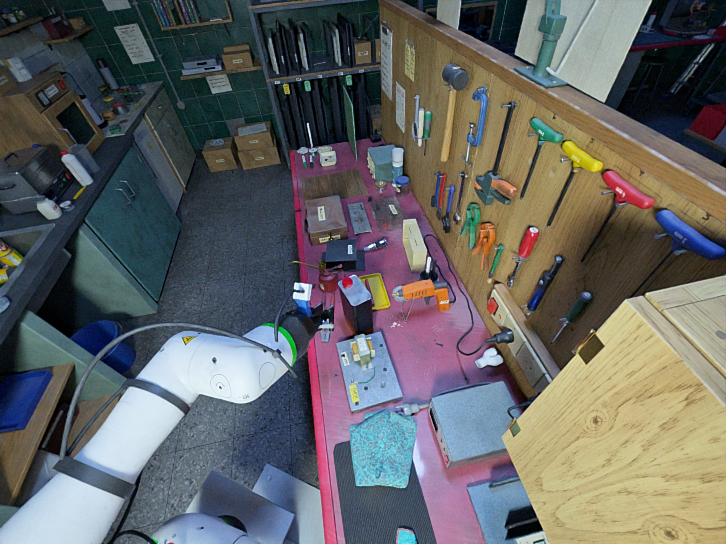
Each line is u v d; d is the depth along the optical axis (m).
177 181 3.168
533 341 0.771
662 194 0.431
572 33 0.567
